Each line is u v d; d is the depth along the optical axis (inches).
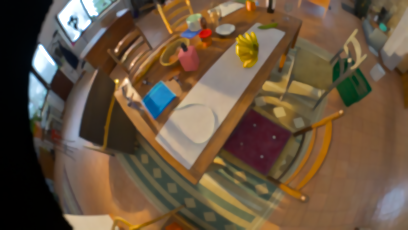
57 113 42.60
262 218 36.55
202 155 21.41
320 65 45.51
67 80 59.33
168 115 24.77
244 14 40.80
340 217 31.90
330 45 77.04
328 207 35.74
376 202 29.96
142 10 112.92
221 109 25.18
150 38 85.72
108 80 32.69
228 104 25.62
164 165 45.78
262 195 41.16
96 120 25.22
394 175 33.92
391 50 56.75
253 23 37.90
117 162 43.71
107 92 32.06
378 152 43.28
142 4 112.04
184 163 20.59
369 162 41.96
